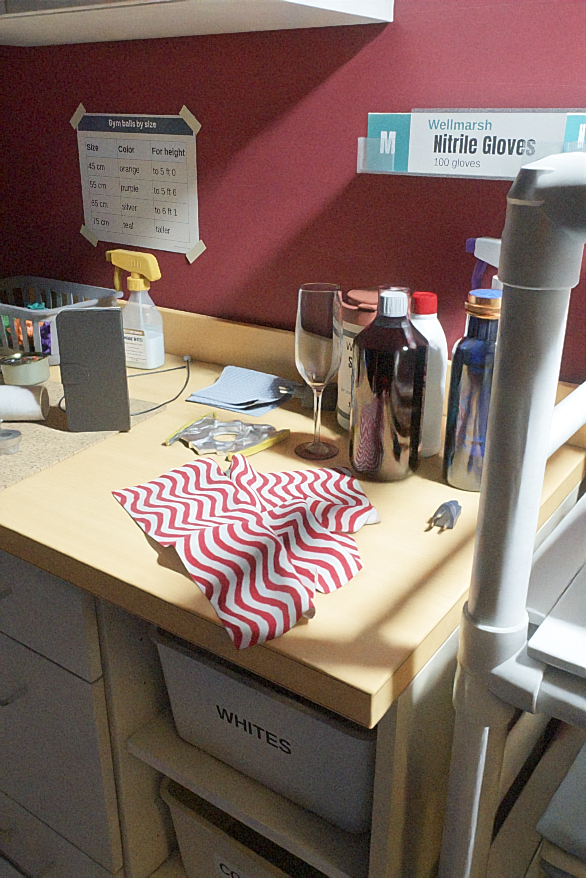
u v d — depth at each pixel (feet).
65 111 4.674
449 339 3.687
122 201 4.630
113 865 3.273
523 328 1.614
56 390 4.025
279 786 2.806
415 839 2.545
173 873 3.457
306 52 3.647
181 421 3.664
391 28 3.380
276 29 3.686
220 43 3.902
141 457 3.278
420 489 3.007
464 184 3.411
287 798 2.825
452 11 3.212
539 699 1.878
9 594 3.017
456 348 2.866
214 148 4.126
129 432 3.535
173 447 3.378
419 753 2.370
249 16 3.202
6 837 3.745
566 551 2.282
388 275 3.767
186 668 2.849
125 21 3.392
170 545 2.610
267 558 2.367
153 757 3.008
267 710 2.659
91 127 4.586
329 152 3.742
